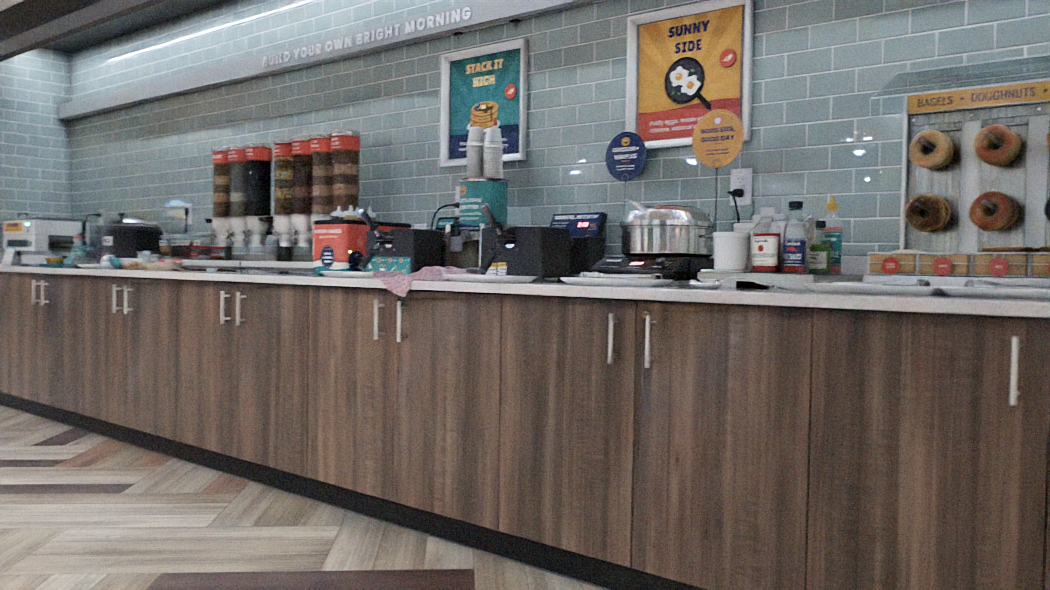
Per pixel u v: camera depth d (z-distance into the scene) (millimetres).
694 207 2834
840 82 2762
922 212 2462
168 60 5471
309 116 4543
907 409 1930
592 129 3384
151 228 5220
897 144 2653
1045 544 1773
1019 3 2437
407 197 4069
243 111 4939
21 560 2676
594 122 3378
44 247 5758
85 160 6250
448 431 2858
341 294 3206
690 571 2287
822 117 2801
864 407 1990
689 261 2721
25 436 4530
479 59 3745
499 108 3676
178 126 5404
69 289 4708
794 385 2097
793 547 2104
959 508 1864
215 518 3146
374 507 3189
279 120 4716
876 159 2694
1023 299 1913
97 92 6111
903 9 2637
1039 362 1764
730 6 2985
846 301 1983
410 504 2981
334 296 3233
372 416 3103
